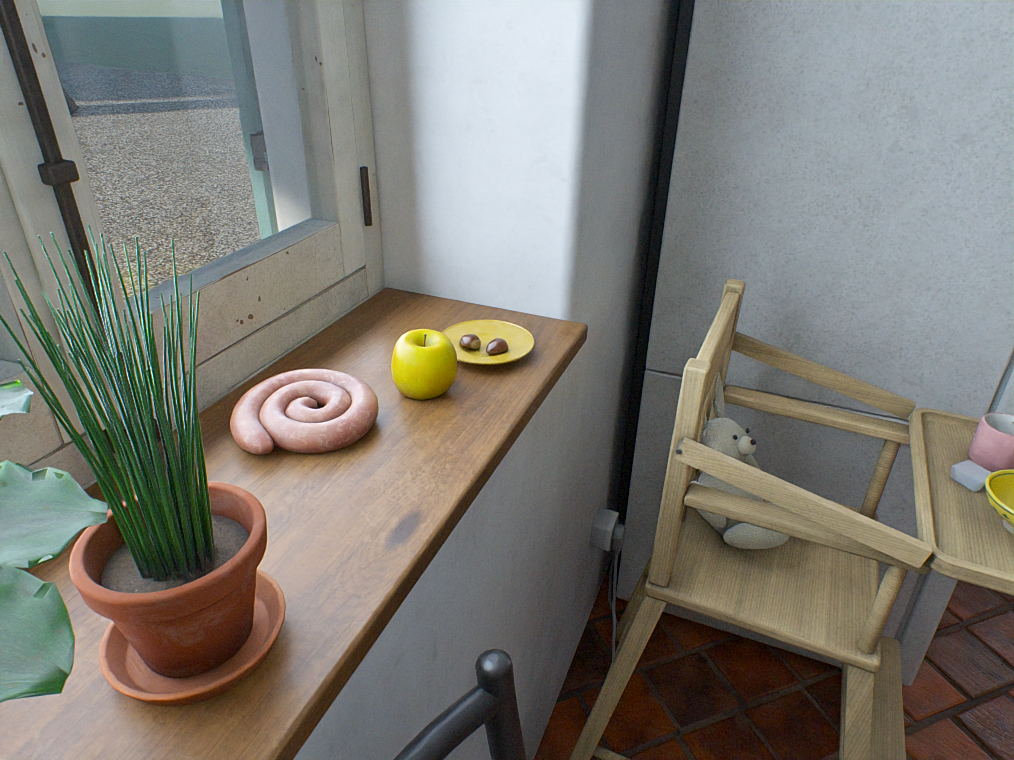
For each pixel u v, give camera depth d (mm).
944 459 1038
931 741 1510
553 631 1370
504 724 604
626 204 1206
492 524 869
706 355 934
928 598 1449
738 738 1498
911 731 1532
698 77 1169
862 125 1116
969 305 1177
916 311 1210
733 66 1144
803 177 1179
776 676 1631
